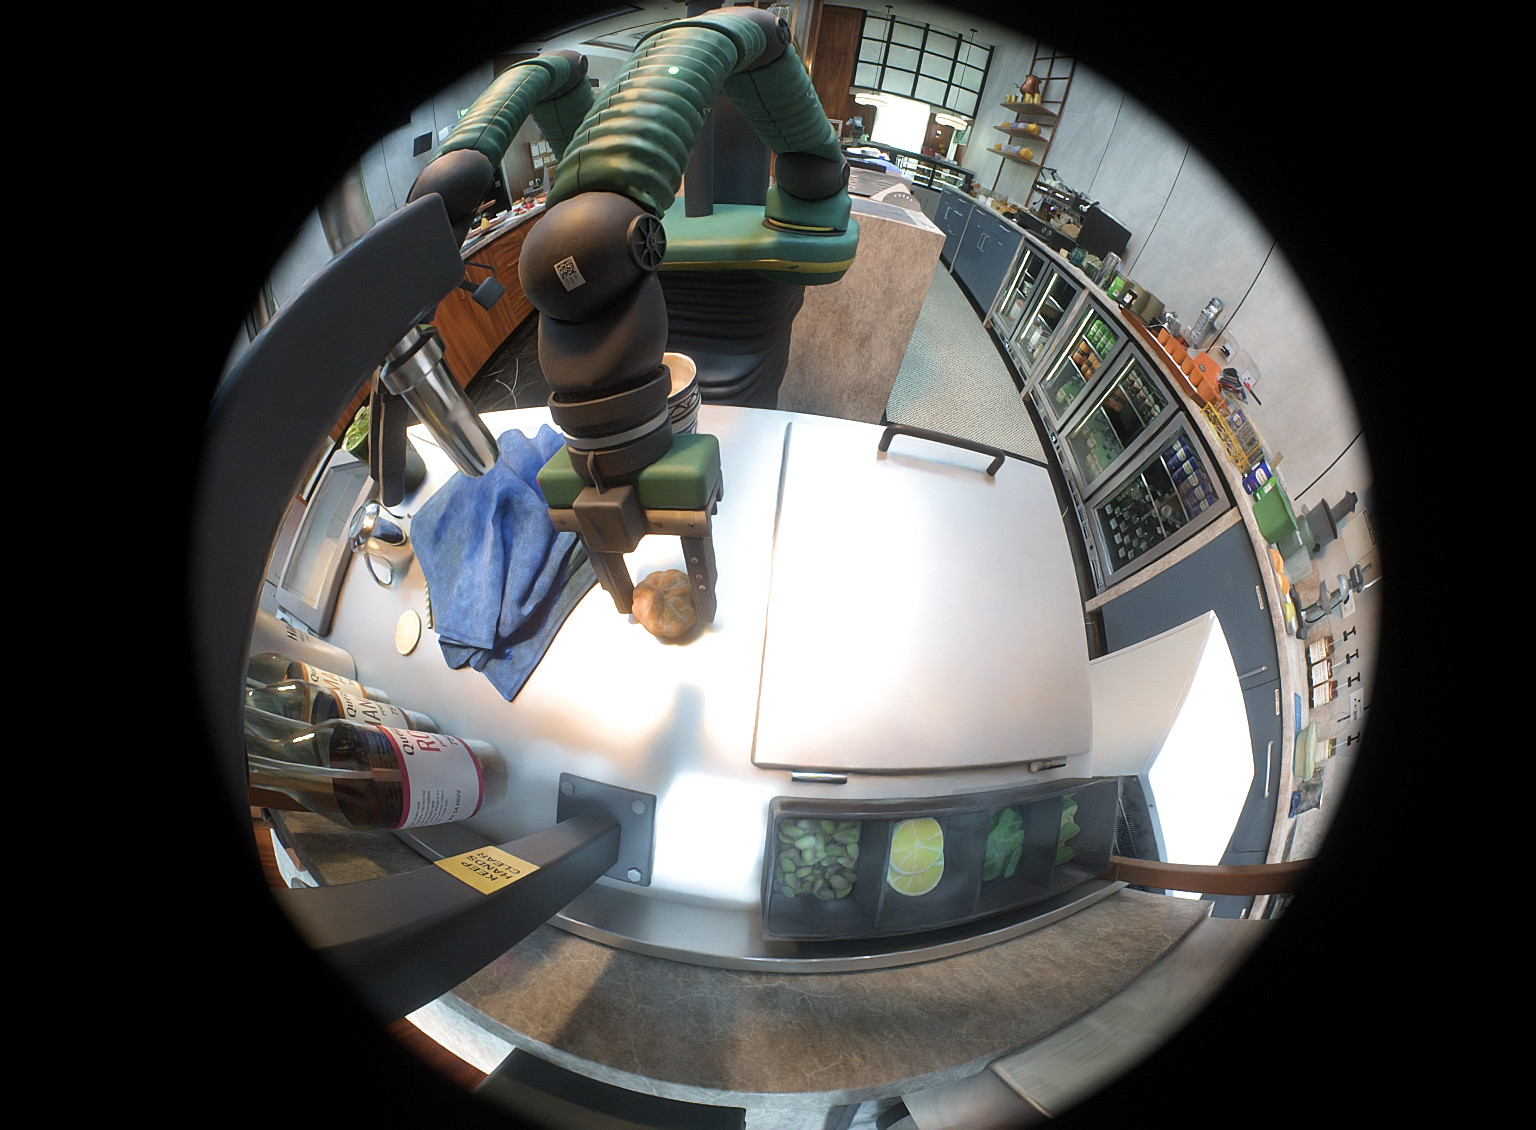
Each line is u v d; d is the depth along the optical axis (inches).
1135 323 33.55
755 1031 3.81
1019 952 5.71
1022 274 68.42
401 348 2.05
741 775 11.28
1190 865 4.19
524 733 10.94
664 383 6.73
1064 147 34.28
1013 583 13.55
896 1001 4.79
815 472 14.72
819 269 16.95
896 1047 3.01
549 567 12.29
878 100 67.05
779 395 61.71
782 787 11.21
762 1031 3.83
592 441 6.59
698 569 10.22
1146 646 27.10
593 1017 3.13
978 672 12.08
